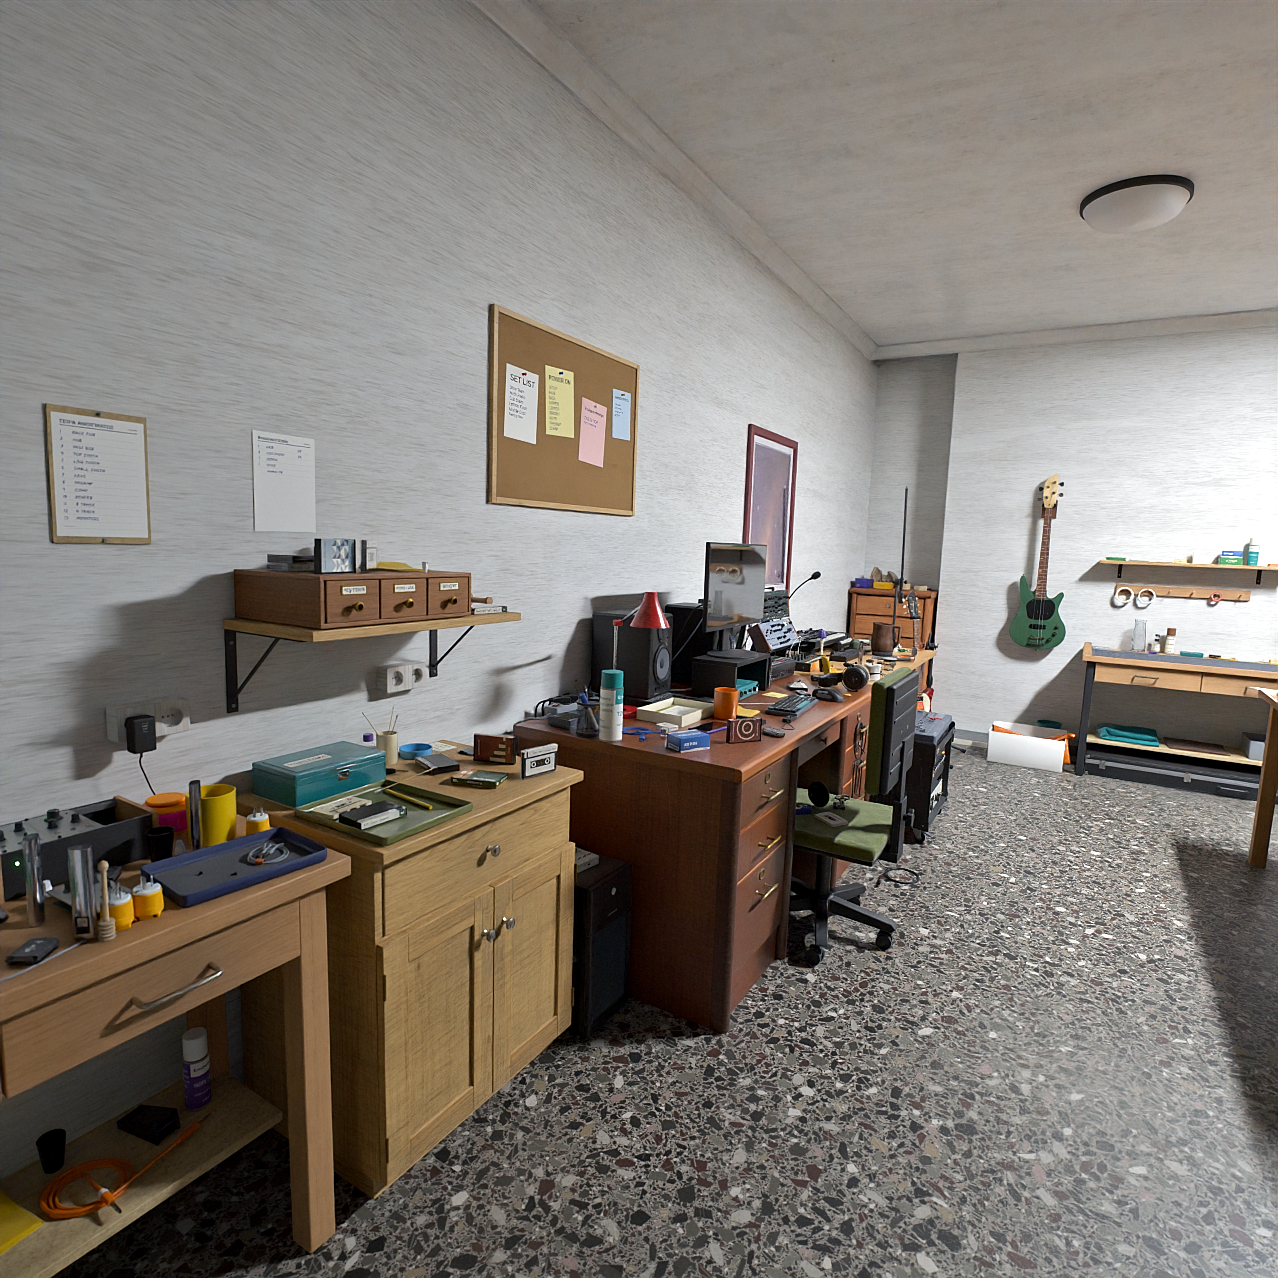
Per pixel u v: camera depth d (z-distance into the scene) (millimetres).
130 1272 1301
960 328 4894
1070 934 2623
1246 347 4374
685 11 2065
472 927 1585
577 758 2201
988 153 2741
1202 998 2252
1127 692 4844
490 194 2084
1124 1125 1732
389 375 1851
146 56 1324
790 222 3401
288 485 1645
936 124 2569
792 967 2364
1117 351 4707
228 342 1504
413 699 2018
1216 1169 1607
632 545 2903
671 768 2038
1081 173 2853
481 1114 1709
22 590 1247
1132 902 2884
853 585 5673
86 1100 1401
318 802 1534
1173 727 4730
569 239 2400
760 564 3033
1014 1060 1952
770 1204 1496
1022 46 2149
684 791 2024
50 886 1125
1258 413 4374
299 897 1267
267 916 1209
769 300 3819
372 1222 1423
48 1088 1344
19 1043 924
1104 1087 1858
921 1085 1850
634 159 2670
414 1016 1466
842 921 2670
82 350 1288
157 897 1077
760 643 3473
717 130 2663
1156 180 2834
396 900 1410
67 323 1265
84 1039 989
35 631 1268
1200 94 2328
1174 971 2400
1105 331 4702
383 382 1837
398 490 1909
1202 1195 1539
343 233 1702
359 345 1768
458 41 1932
